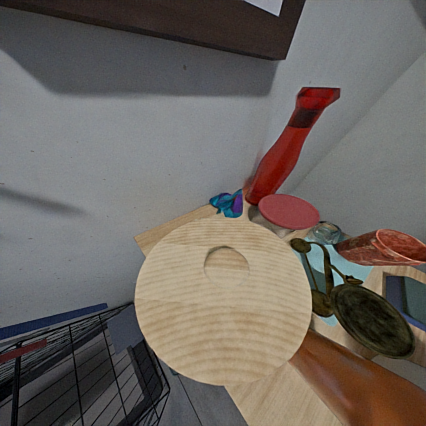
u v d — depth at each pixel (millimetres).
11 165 115
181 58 124
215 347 62
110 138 140
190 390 622
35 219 159
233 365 58
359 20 205
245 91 187
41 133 111
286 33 145
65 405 554
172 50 117
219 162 277
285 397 151
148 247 283
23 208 144
